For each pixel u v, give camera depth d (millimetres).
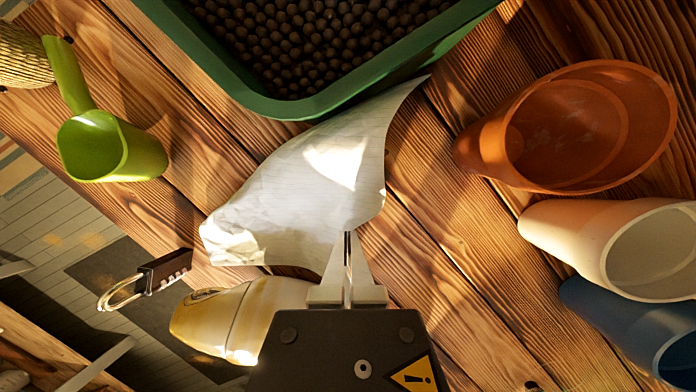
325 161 143
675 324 159
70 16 190
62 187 1115
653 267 170
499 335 270
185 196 234
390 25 129
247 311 171
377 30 129
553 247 183
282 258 244
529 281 249
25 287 1278
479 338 271
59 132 172
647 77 114
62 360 1135
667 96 116
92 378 1121
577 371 282
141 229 241
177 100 206
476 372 286
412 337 71
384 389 58
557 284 249
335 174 151
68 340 1376
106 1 187
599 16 137
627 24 130
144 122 212
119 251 1199
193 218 236
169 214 236
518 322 264
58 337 1371
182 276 239
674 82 132
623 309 188
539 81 114
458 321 265
